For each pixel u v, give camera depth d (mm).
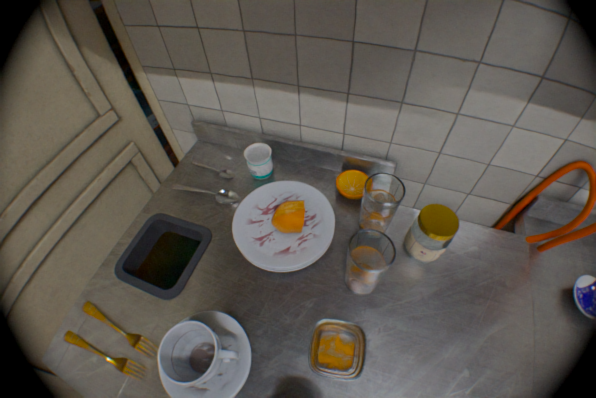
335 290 498
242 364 409
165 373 341
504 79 407
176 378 351
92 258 703
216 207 618
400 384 401
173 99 696
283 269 496
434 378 403
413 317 463
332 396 396
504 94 425
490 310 461
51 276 593
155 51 591
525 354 410
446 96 465
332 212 557
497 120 463
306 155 663
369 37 433
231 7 463
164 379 392
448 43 398
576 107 389
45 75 477
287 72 533
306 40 471
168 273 746
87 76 555
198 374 396
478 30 369
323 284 505
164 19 519
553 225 557
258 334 456
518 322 443
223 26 497
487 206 626
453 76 434
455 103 468
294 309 480
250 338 452
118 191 738
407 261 526
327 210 564
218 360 366
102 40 571
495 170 544
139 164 771
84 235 664
